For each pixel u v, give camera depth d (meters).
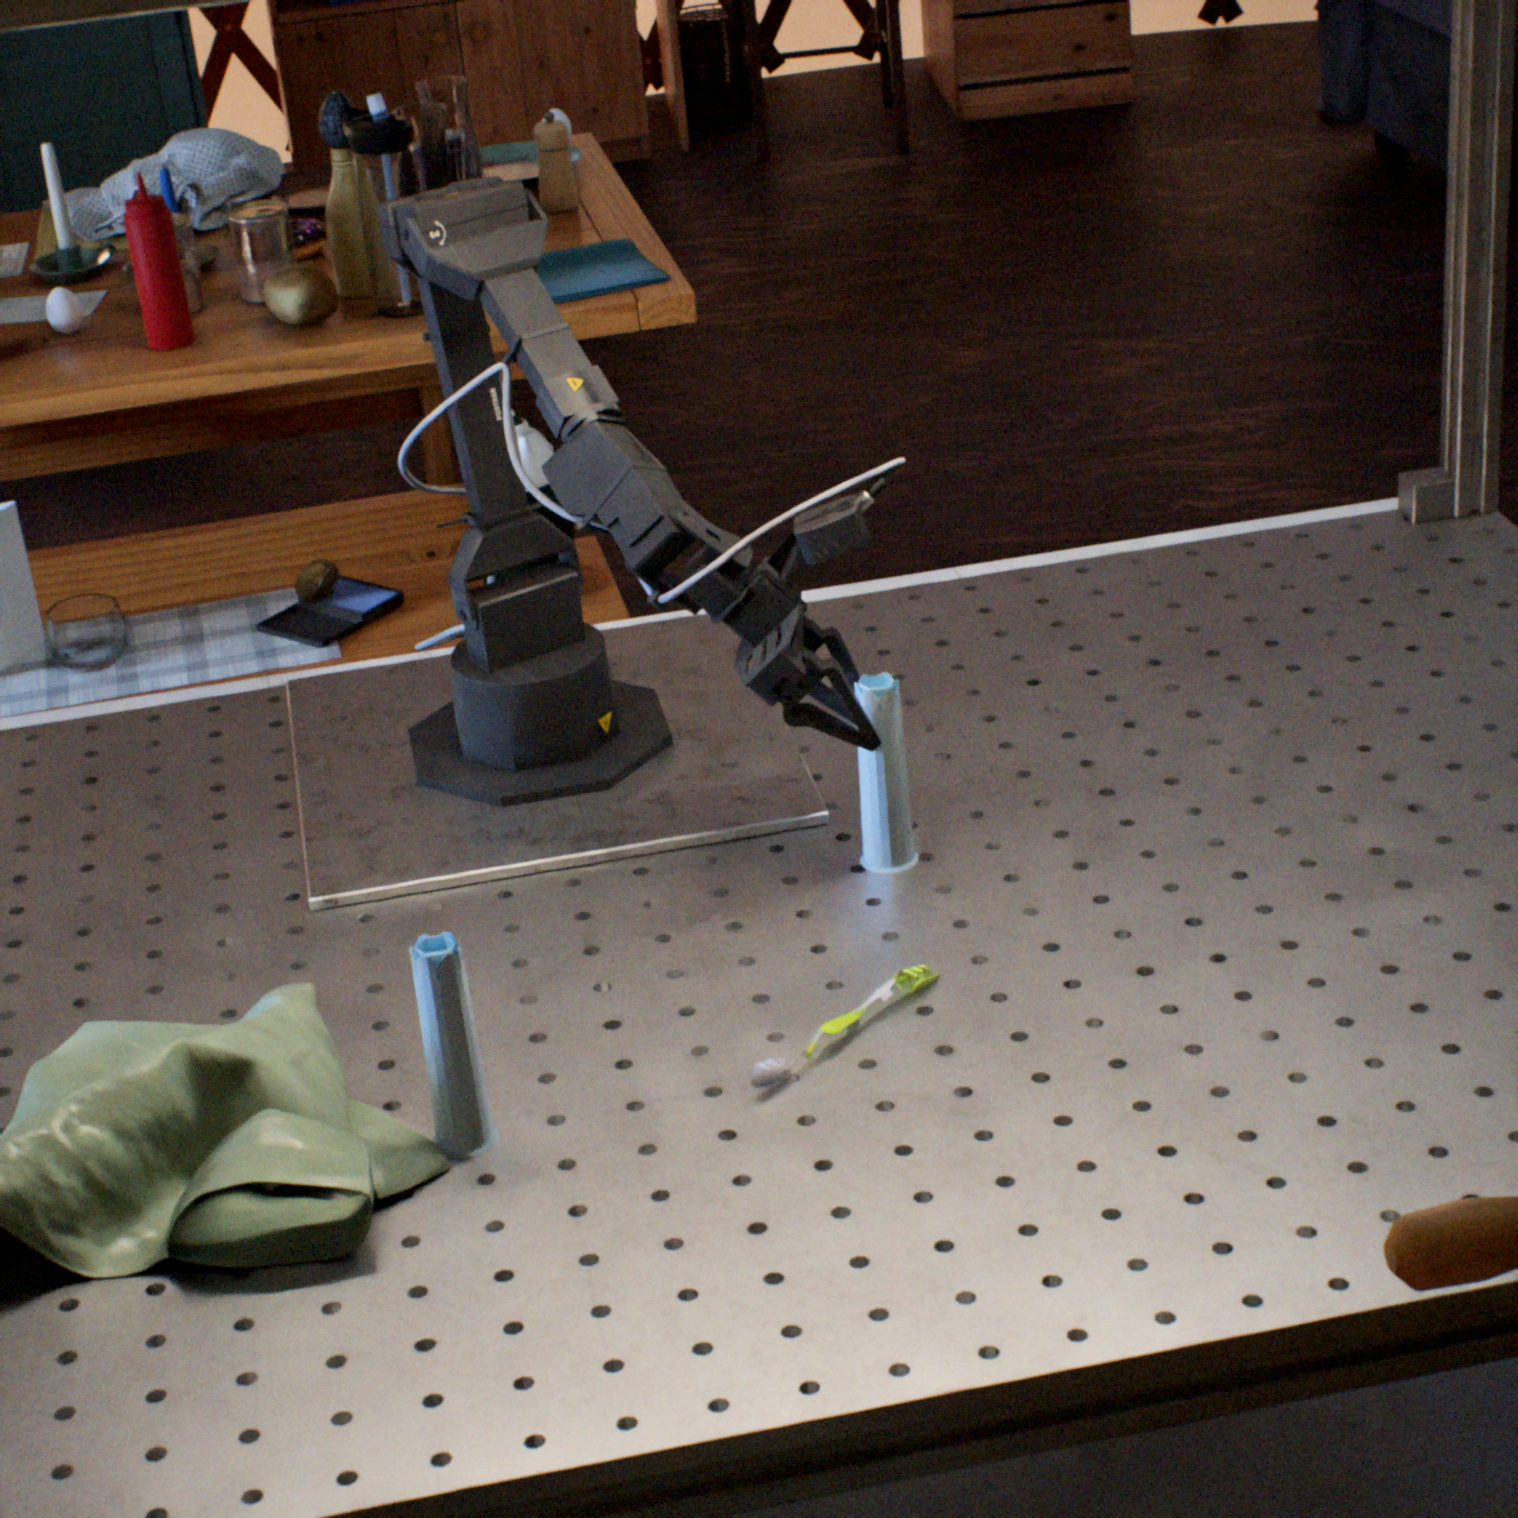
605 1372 1.580
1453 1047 1.796
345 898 2.071
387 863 2.106
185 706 2.406
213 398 4.094
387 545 3.834
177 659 3.273
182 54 5.808
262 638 3.305
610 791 2.177
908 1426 1.559
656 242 3.560
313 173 3.928
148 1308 1.668
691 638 2.415
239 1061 1.753
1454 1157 1.689
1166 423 4.904
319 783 2.232
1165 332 5.320
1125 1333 1.571
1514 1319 1.625
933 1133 1.757
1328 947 1.909
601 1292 1.644
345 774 2.242
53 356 3.359
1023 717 2.253
